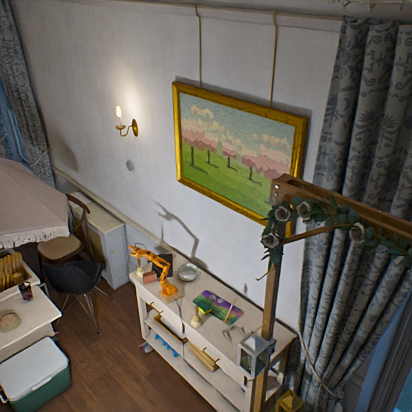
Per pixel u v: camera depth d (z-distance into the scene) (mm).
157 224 3403
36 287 3065
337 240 1836
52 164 4764
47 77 3943
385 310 1844
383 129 1483
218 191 2585
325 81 1774
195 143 2575
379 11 1506
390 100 1425
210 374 2830
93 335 3638
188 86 2400
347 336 2028
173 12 2300
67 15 3213
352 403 2430
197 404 3059
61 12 3266
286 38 1837
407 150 1541
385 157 1529
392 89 1407
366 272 1909
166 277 2832
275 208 1482
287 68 1893
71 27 3237
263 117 2080
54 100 4025
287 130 1997
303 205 1350
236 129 2257
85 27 3080
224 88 2241
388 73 1468
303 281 2232
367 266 1893
